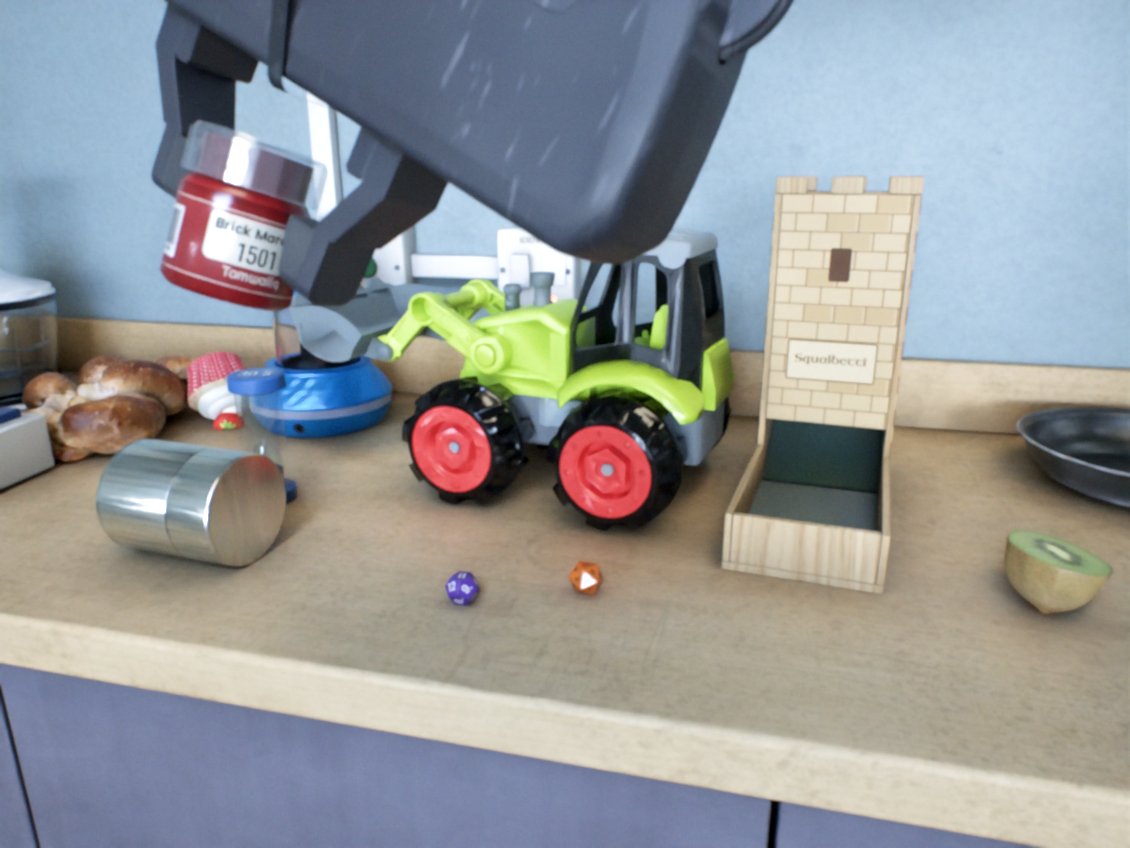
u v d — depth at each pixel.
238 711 0.493
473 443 0.622
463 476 0.624
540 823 0.459
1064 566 0.458
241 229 0.199
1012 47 0.735
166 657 0.459
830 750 0.372
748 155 0.817
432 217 0.919
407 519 0.617
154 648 0.460
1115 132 0.734
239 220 0.198
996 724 0.387
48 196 1.039
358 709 0.435
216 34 0.214
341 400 0.794
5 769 0.566
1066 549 0.486
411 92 0.173
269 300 0.209
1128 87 0.722
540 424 0.651
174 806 0.533
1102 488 0.619
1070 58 0.726
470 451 0.620
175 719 0.509
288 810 0.507
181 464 0.525
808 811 0.413
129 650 0.465
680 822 0.435
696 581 0.523
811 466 0.671
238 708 0.493
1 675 0.538
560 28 0.157
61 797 0.560
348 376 0.809
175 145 0.219
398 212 0.199
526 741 0.413
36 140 1.020
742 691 0.412
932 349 0.826
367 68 0.178
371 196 0.191
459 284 0.934
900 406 0.827
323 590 0.513
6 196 1.055
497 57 0.164
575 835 0.456
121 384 0.786
